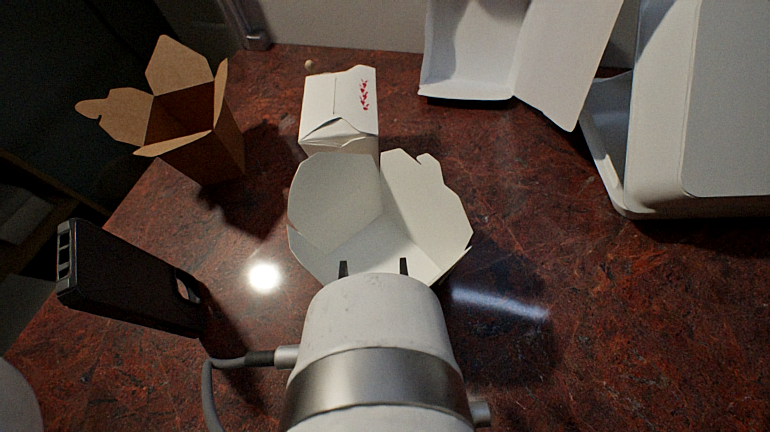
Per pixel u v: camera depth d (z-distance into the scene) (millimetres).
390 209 381
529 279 344
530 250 360
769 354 290
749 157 273
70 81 1222
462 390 120
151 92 1531
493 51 476
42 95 1152
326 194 325
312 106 350
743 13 255
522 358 307
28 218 946
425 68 494
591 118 383
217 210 430
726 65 262
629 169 312
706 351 296
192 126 457
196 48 1005
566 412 283
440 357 122
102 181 1330
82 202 1028
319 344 136
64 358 350
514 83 461
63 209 992
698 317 310
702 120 271
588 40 310
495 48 473
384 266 367
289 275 373
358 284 159
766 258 332
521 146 435
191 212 432
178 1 874
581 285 336
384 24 529
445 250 327
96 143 1347
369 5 509
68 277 218
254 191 440
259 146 482
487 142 444
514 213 385
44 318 375
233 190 445
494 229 377
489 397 294
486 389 297
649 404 280
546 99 387
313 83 373
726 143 272
